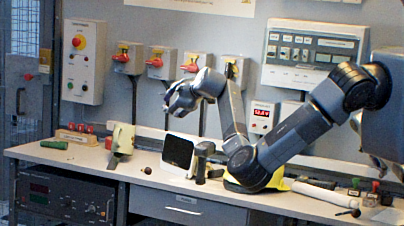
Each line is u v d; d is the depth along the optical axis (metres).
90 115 3.911
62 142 3.686
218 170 3.420
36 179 3.593
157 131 3.720
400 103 2.260
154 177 3.357
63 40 3.782
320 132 2.302
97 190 3.455
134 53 3.640
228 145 2.465
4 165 5.727
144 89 3.740
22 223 5.380
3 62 5.513
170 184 3.271
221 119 2.611
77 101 3.824
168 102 3.663
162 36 3.634
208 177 3.402
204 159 3.257
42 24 3.951
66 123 3.987
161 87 3.696
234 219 3.184
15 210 3.701
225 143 2.479
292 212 3.051
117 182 3.525
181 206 3.282
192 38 3.569
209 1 3.493
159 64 3.551
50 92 4.011
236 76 3.425
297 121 2.293
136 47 3.632
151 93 3.728
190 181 3.335
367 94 2.253
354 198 3.264
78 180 3.510
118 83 3.797
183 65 3.503
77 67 3.780
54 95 3.962
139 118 3.788
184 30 3.578
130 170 3.438
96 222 3.497
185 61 3.533
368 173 3.311
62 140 3.862
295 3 3.324
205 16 3.517
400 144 2.294
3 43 5.476
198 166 3.269
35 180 3.597
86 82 3.776
